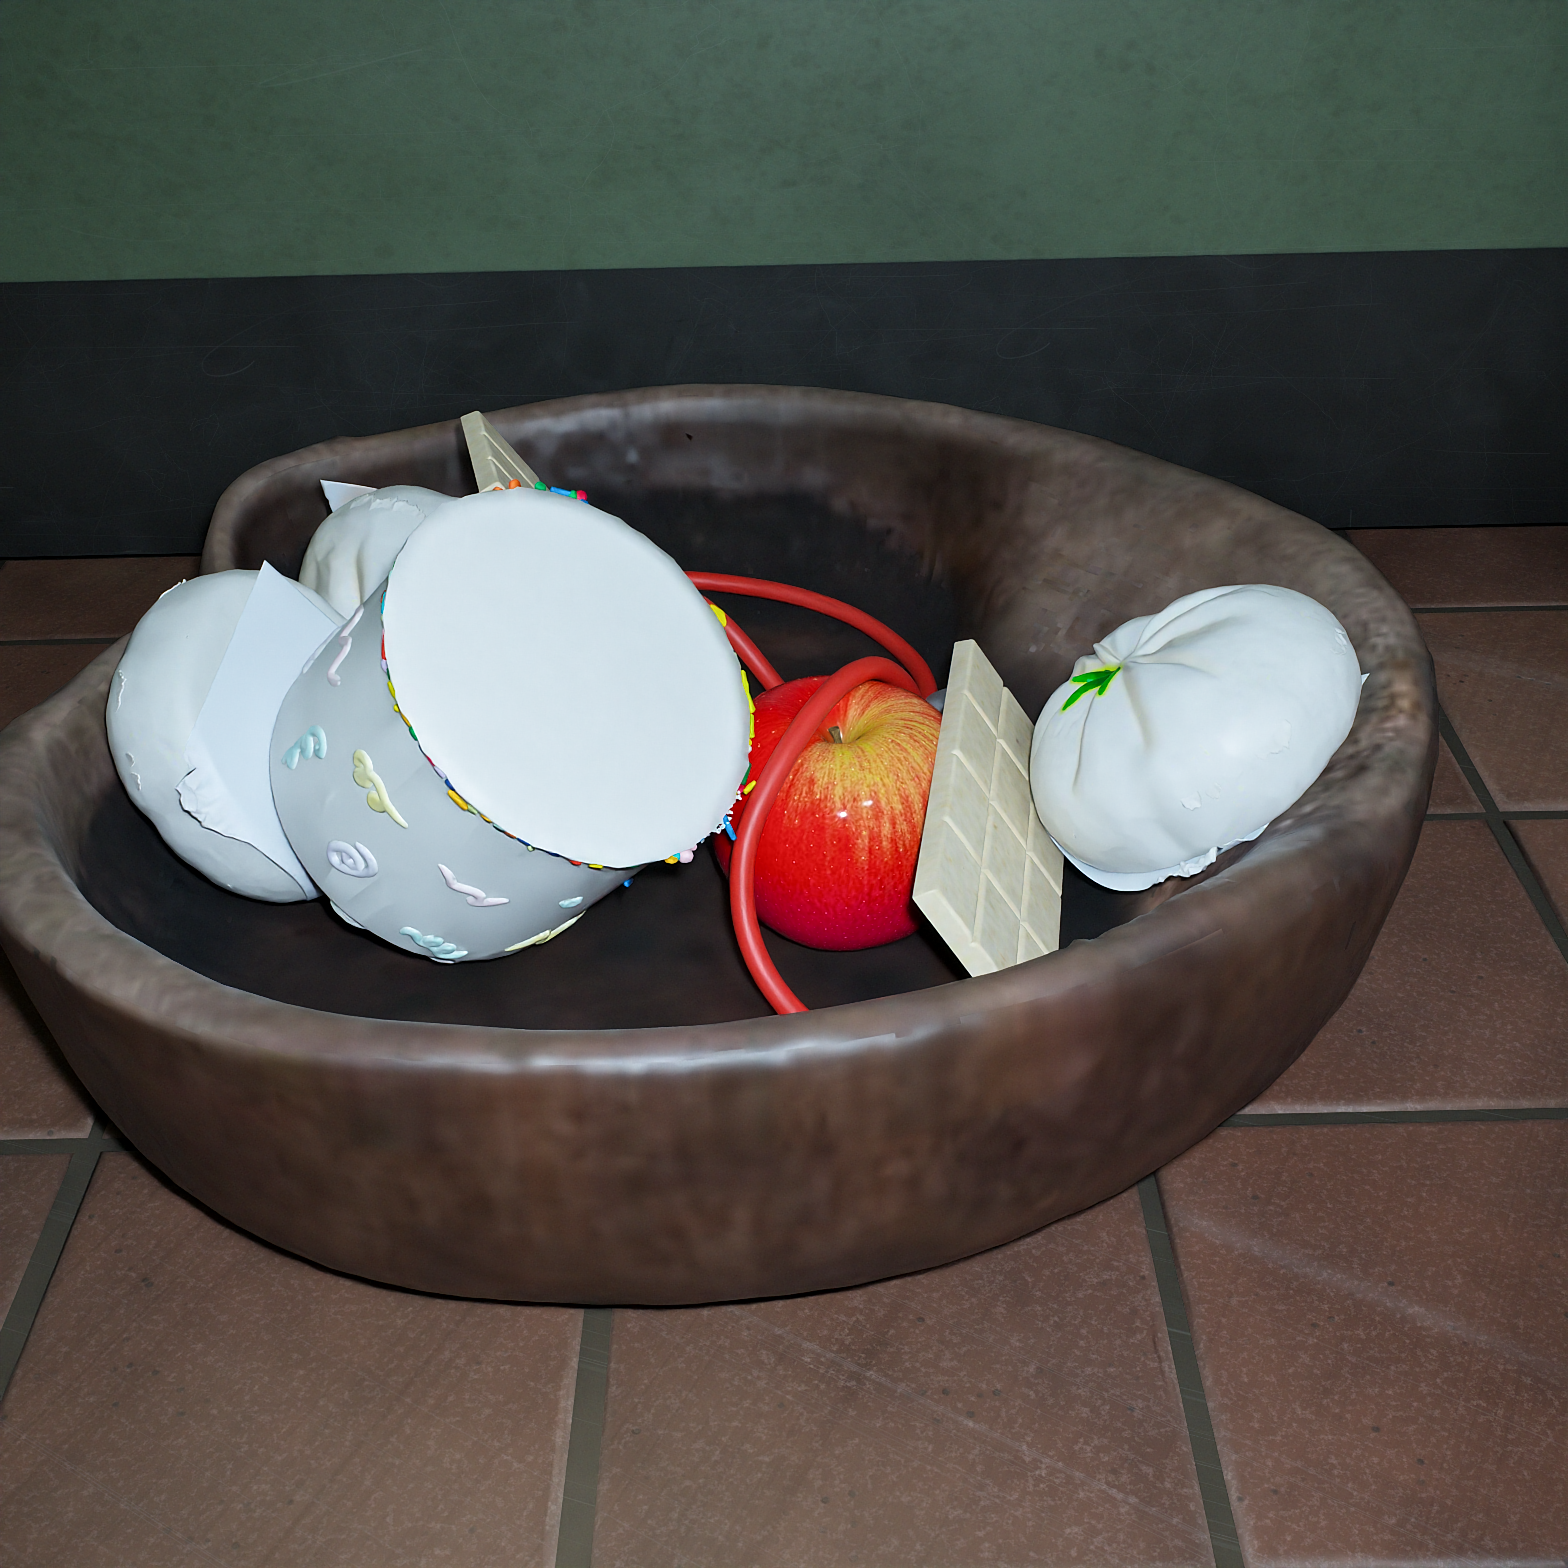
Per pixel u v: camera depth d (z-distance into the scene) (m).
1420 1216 0.556
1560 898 0.677
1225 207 0.837
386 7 0.790
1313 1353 0.516
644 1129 0.452
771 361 0.871
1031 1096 0.472
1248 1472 0.485
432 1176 0.465
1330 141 0.822
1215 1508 0.479
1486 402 0.885
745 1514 0.479
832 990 0.604
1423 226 0.842
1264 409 0.886
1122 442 0.894
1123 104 0.813
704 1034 0.449
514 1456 0.494
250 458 0.894
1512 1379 0.508
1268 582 0.664
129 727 0.577
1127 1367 0.514
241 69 0.802
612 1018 0.595
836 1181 0.469
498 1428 0.502
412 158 0.822
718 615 0.599
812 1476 0.488
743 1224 0.475
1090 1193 0.518
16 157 0.820
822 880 0.581
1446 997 0.634
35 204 0.831
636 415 0.790
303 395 0.878
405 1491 0.486
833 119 0.815
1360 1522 0.473
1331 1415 0.499
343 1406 0.508
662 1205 0.468
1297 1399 0.504
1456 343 0.870
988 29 0.796
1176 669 0.562
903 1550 0.470
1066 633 0.713
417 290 0.852
